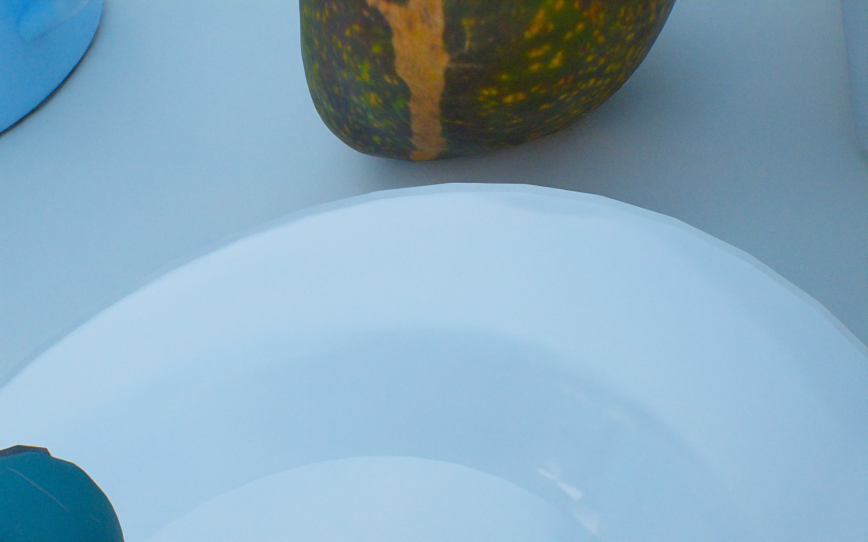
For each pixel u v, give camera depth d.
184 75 0.343
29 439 0.224
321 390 0.211
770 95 0.246
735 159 0.239
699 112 0.252
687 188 0.239
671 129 0.252
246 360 0.218
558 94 0.228
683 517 0.167
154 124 0.332
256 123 0.313
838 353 0.166
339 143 0.294
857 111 0.217
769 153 0.236
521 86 0.224
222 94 0.328
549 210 0.208
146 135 0.330
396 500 0.196
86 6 0.370
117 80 0.356
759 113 0.244
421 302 0.209
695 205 0.235
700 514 0.164
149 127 0.332
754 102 0.247
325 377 0.212
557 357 0.190
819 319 0.171
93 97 0.355
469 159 0.271
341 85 0.251
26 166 0.345
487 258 0.208
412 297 0.210
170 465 0.216
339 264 0.222
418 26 0.224
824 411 0.162
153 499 0.215
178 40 0.357
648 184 0.244
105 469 0.217
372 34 0.233
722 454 0.166
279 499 0.206
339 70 0.248
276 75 0.324
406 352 0.206
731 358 0.174
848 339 0.166
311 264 0.225
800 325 0.172
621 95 0.265
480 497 0.190
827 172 0.227
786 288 0.176
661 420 0.175
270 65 0.328
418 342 0.205
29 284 0.306
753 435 0.165
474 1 0.215
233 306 0.226
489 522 0.187
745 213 0.229
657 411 0.176
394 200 0.225
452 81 0.227
